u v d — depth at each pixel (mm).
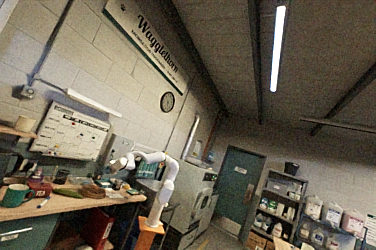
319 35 1575
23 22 1023
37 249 973
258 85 2531
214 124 4180
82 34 1292
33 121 1080
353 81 1974
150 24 1786
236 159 4399
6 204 832
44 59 1128
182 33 2061
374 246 2955
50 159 1332
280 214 3298
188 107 2966
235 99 3617
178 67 2394
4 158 943
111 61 1543
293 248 1903
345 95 2199
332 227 2967
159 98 2246
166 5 1730
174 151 2956
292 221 3178
